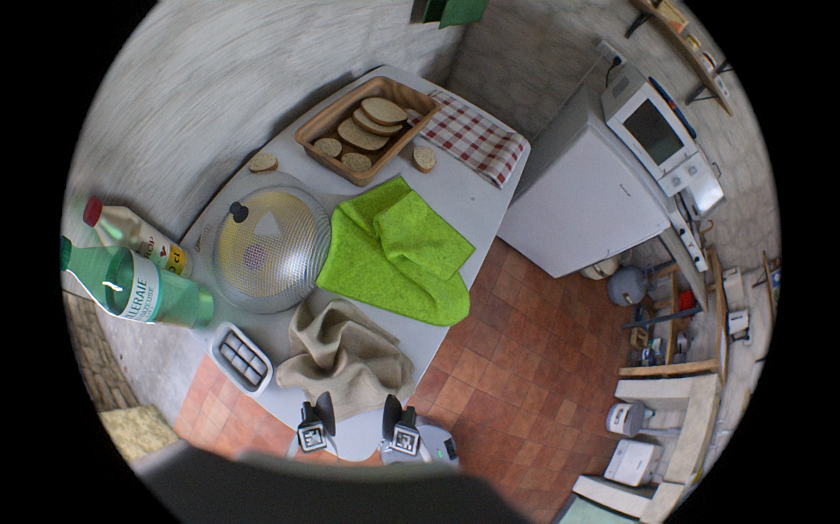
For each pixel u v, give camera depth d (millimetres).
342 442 296
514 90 1122
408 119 524
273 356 319
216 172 365
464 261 448
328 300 373
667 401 777
